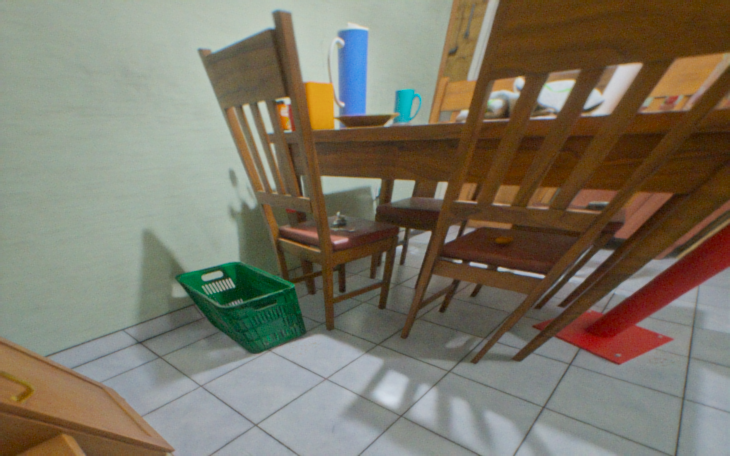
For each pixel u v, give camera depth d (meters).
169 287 1.097
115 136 0.722
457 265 0.749
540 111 0.495
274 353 1.083
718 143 0.418
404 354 1.051
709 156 0.432
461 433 0.768
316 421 0.817
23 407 0.364
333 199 1.375
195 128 0.823
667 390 0.865
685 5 0.295
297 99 0.497
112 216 0.827
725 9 0.286
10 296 0.790
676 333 1.096
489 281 0.732
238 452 0.745
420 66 1.208
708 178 0.448
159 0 0.628
